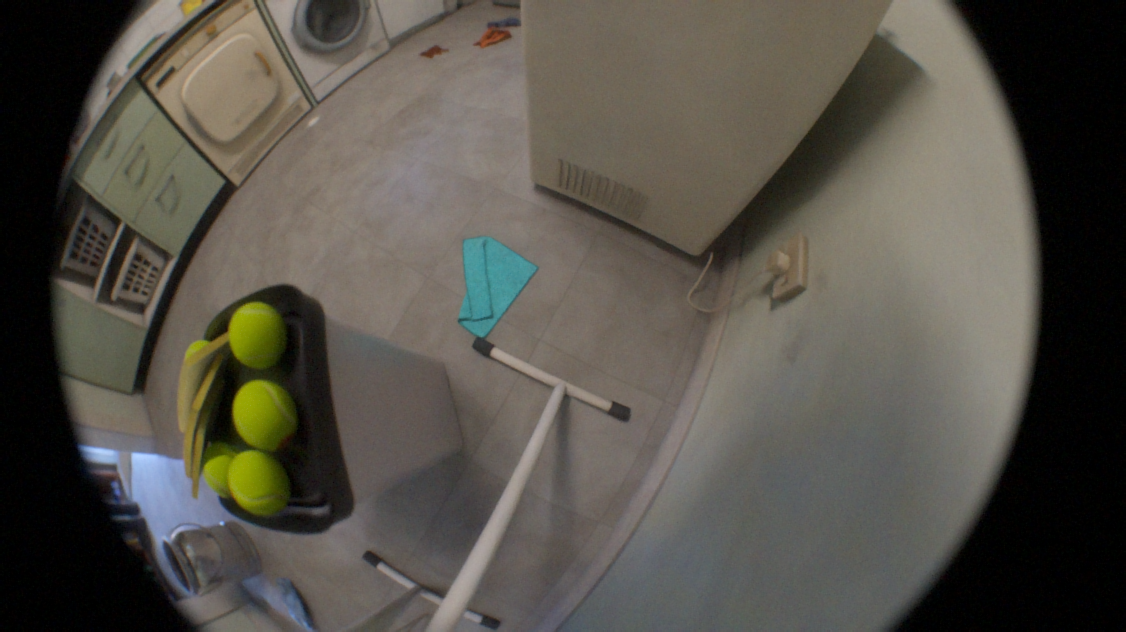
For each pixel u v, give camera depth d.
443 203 0.818
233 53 0.484
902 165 0.161
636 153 0.537
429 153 0.904
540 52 0.422
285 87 0.868
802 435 0.226
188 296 0.679
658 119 0.442
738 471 0.299
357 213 0.811
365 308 0.692
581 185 0.704
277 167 0.937
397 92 1.089
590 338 0.674
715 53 0.284
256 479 0.126
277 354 0.199
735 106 0.338
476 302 0.697
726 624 0.114
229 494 0.124
